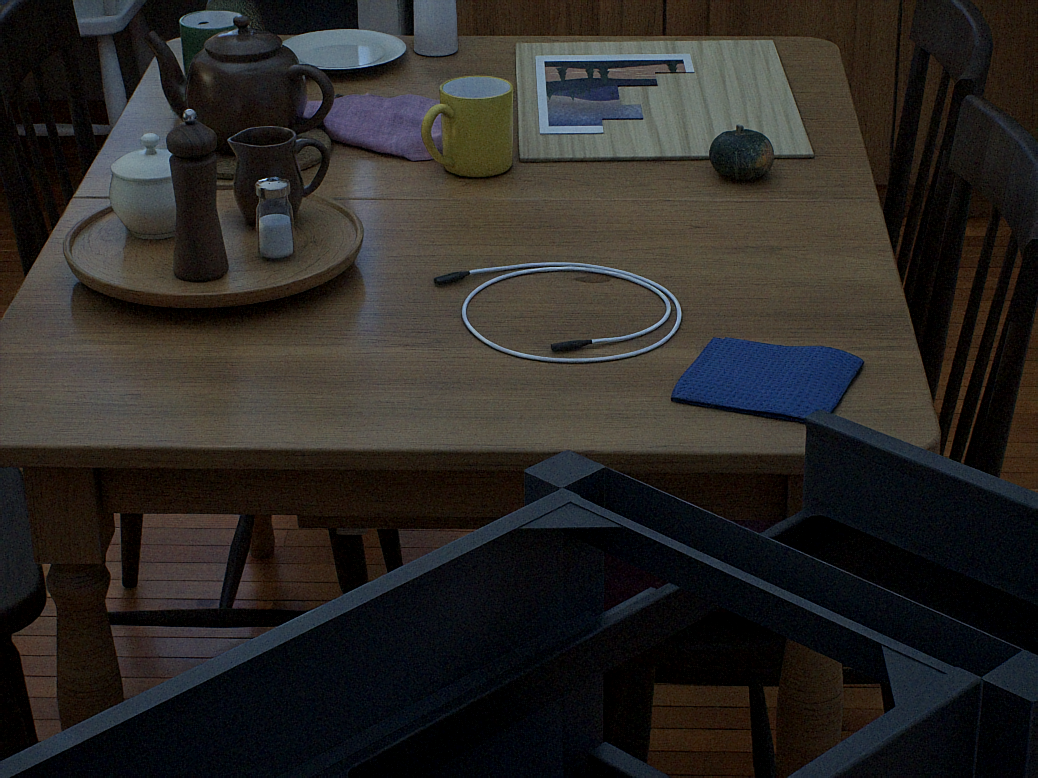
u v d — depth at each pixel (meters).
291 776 1.619
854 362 2.226
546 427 2.128
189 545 3.474
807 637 1.611
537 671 1.761
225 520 3.540
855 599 1.633
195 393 2.199
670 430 2.120
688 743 3.000
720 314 2.349
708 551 1.724
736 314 2.348
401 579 1.629
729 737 3.011
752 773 2.940
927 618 1.590
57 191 4.788
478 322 2.337
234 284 2.353
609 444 2.096
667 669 2.824
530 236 2.539
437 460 2.097
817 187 2.662
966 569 1.859
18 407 2.176
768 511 2.190
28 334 2.323
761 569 1.690
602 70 3.022
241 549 3.093
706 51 3.095
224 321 2.346
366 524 2.299
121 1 4.410
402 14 4.450
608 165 2.733
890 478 1.898
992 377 2.411
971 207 4.598
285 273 2.377
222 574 3.396
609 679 2.813
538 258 2.484
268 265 2.396
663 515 1.747
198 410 2.167
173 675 3.156
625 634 1.826
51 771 1.471
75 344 2.301
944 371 3.980
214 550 3.459
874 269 2.447
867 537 1.935
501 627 1.746
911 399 2.172
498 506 2.199
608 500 1.786
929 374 2.635
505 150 2.696
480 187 2.673
